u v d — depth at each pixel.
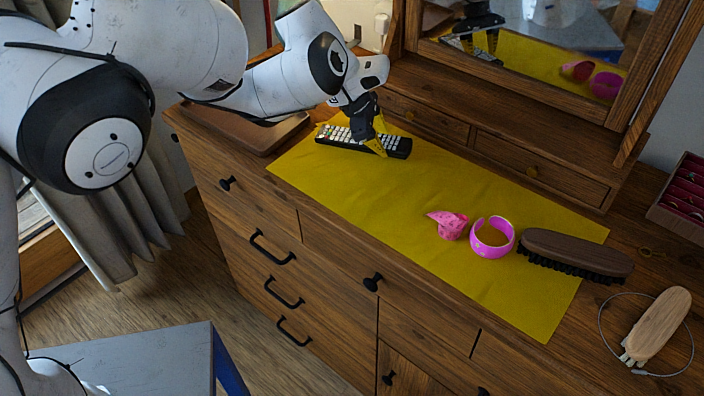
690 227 0.649
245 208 1.087
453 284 0.726
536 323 0.678
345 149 0.943
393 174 0.892
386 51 0.981
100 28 0.398
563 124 0.855
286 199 0.881
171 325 1.634
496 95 0.920
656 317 0.636
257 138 0.969
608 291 0.711
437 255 0.764
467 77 0.964
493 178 0.876
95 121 0.355
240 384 1.083
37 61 0.364
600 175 0.765
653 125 0.863
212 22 0.468
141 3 0.404
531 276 0.731
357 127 0.841
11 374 0.475
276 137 0.969
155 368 0.836
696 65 0.757
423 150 0.935
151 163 1.542
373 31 1.180
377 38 1.186
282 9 1.030
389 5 1.069
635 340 0.615
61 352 0.860
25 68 0.359
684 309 0.642
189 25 0.443
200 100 0.600
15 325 0.538
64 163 0.354
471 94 0.924
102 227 1.501
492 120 0.868
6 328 0.516
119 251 1.600
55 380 0.575
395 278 0.812
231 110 0.696
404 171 0.897
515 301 0.703
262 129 0.988
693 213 0.663
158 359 0.848
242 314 1.656
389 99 0.982
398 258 0.764
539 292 0.712
